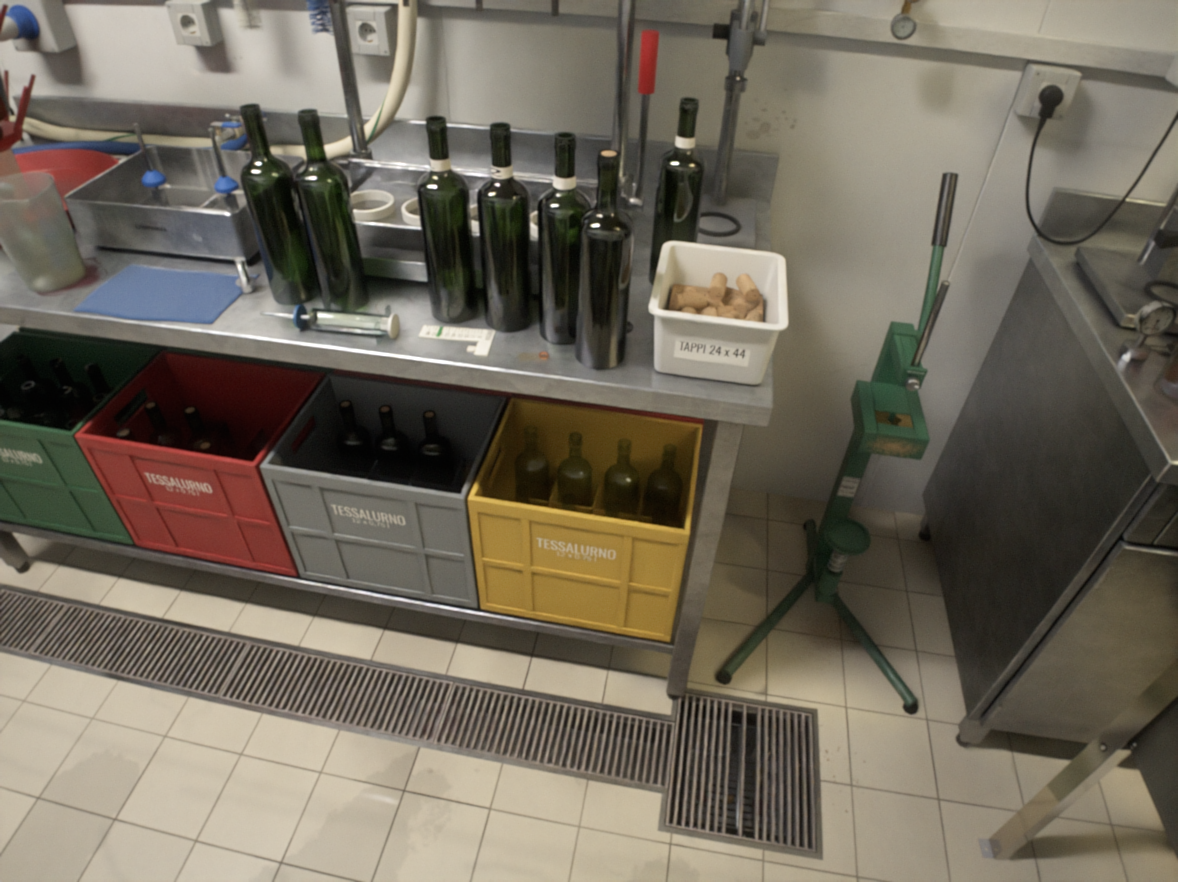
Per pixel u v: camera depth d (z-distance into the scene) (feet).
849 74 4.505
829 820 4.734
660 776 4.934
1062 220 4.680
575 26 4.604
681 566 4.393
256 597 5.891
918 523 6.735
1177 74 3.816
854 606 6.023
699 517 4.040
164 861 4.386
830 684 5.483
